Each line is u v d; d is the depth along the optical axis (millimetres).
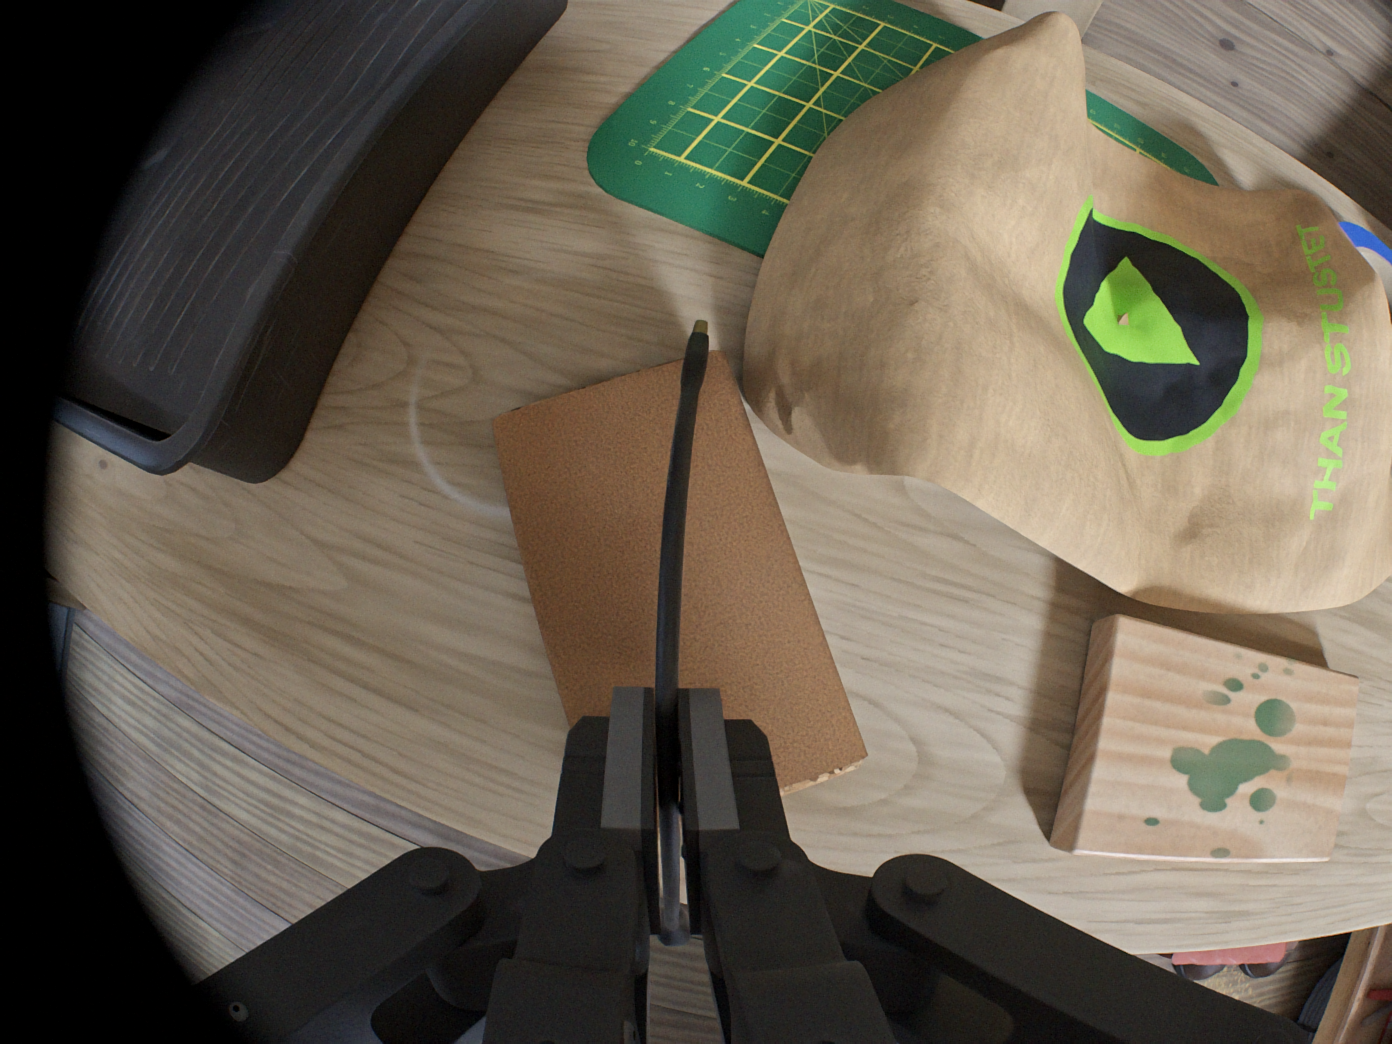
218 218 151
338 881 858
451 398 196
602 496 167
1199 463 224
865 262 179
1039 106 194
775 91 242
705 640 163
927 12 277
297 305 154
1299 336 199
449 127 201
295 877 839
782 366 189
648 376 176
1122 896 189
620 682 157
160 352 136
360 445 188
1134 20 299
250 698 161
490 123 224
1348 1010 813
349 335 195
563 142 226
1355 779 212
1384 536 232
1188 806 183
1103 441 192
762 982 55
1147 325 227
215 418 122
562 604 159
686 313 214
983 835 189
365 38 176
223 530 172
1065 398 181
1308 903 196
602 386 174
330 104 164
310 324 165
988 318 169
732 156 230
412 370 196
